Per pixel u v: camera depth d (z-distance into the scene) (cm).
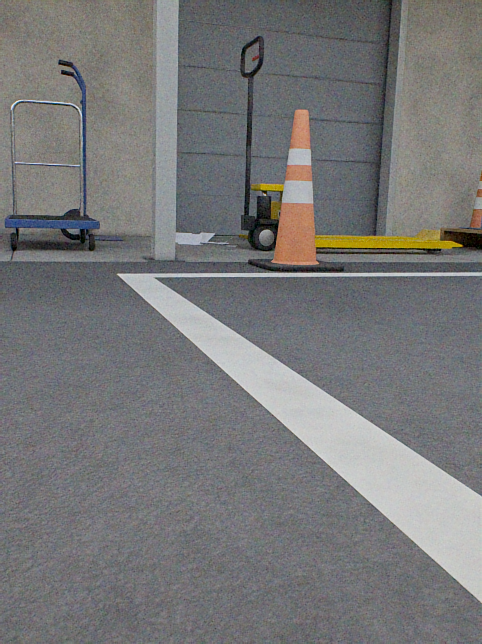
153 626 45.5
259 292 215.0
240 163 549.0
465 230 474.7
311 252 295.8
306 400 98.7
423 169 578.6
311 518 61.9
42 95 472.5
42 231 489.5
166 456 75.7
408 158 572.1
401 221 581.3
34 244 390.1
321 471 72.8
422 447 81.1
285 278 257.0
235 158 546.9
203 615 46.9
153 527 59.2
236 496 66.0
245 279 249.5
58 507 62.5
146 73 491.7
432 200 587.1
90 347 129.0
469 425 89.9
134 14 481.6
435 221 592.0
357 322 165.9
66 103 399.2
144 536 57.6
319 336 146.9
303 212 291.8
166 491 66.6
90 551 54.9
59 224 342.5
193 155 535.7
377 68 568.3
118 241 440.5
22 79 466.5
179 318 163.1
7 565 52.4
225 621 46.3
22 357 119.3
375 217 598.0
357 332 152.9
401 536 59.1
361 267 312.5
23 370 110.6
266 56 536.6
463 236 505.7
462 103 578.6
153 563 53.4
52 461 73.2
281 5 531.9
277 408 94.4
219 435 83.0
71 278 235.5
